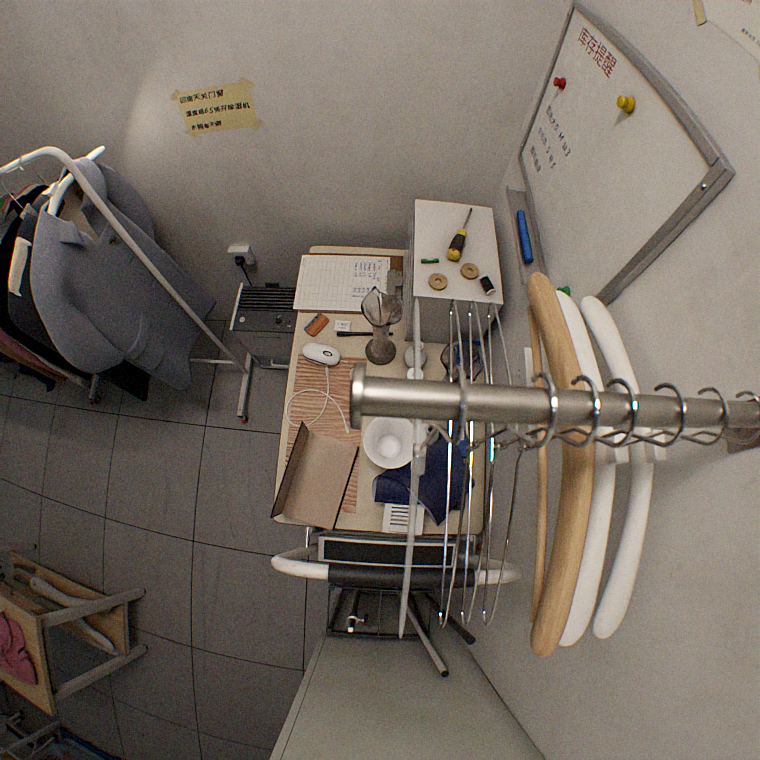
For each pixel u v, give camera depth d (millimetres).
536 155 654
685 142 242
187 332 1289
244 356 1901
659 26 213
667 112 254
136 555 1554
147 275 967
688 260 285
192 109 713
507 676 598
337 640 942
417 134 823
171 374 1178
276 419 1804
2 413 1742
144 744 1148
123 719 1195
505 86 646
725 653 159
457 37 543
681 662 206
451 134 811
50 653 731
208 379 1858
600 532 290
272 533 1635
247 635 1467
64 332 668
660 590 277
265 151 884
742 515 196
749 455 201
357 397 159
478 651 813
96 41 433
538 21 465
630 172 353
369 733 469
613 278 416
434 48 577
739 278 216
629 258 381
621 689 273
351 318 1136
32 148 671
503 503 836
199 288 1283
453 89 678
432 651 833
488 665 718
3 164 677
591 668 348
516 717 497
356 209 1123
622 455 279
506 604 704
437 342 1109
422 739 451
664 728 178
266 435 1778
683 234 288
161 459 1720
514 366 756
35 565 1277
